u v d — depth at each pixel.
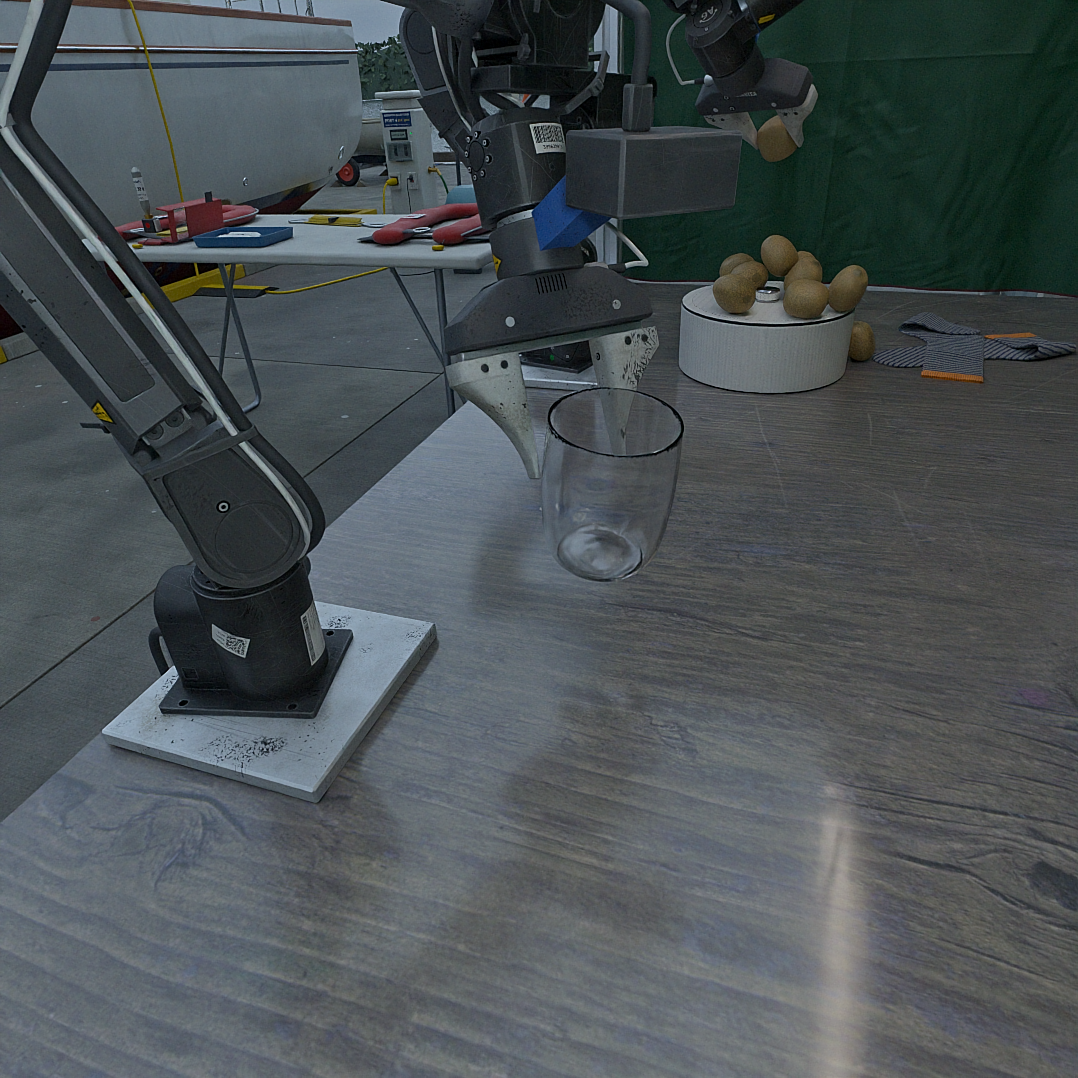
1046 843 0.364
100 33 4.042
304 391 3.232
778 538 0.613
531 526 0.648
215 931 0.346
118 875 0.373
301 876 0.368
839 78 1.154
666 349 1.046
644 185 0.314
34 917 0.355
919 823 0.377
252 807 0.406
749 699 0.458
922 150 1.166
